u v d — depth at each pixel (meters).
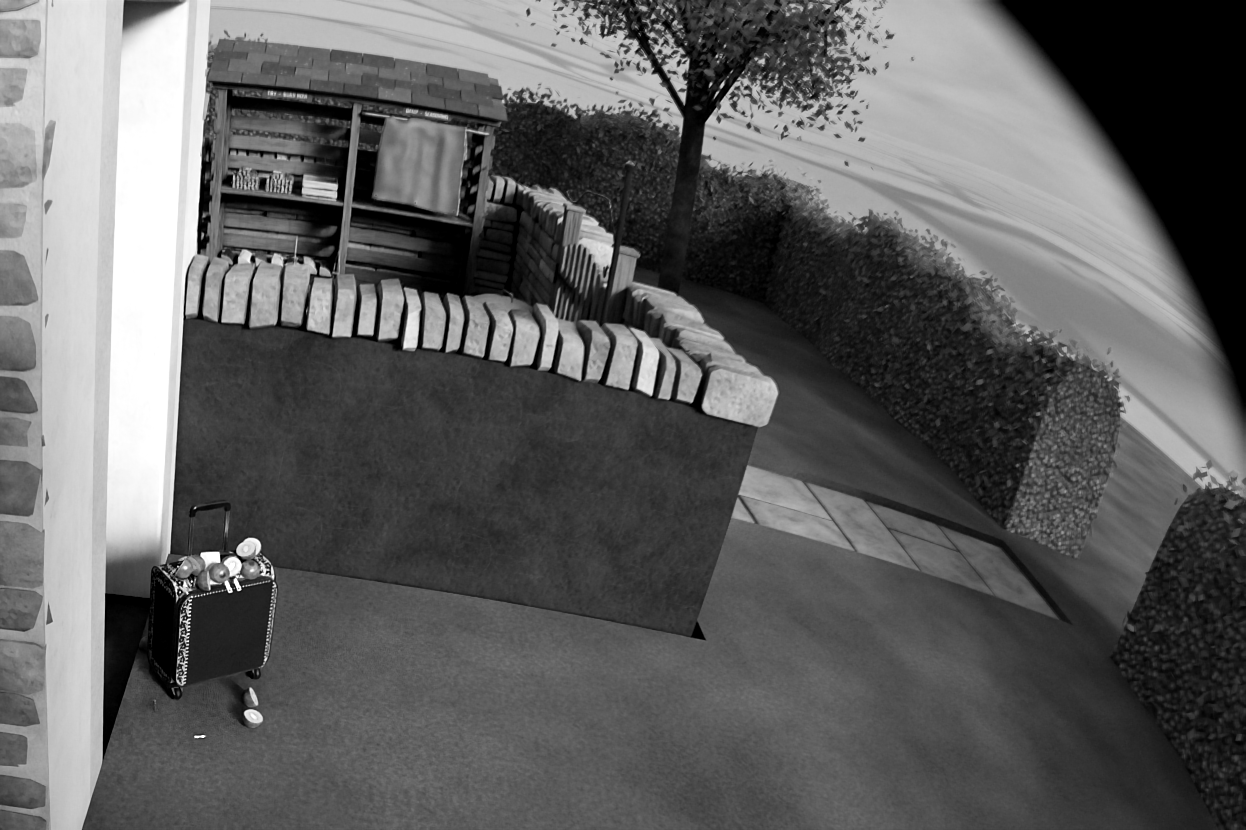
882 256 6.321
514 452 3.224
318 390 3.214
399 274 6.354
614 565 3.416
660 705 3.149
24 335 1.505
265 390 3.246
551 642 3.378
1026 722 3.296
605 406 3.044
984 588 4.353
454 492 3.364
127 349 2.954
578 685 3.200
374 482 3.396
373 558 3.588
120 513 3.332
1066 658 3.798
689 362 2.908
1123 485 7.218
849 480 5.063
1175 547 3.250
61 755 2.220
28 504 1.705
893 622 3.777
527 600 3.579
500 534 3.432
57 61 1.265
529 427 3.154
